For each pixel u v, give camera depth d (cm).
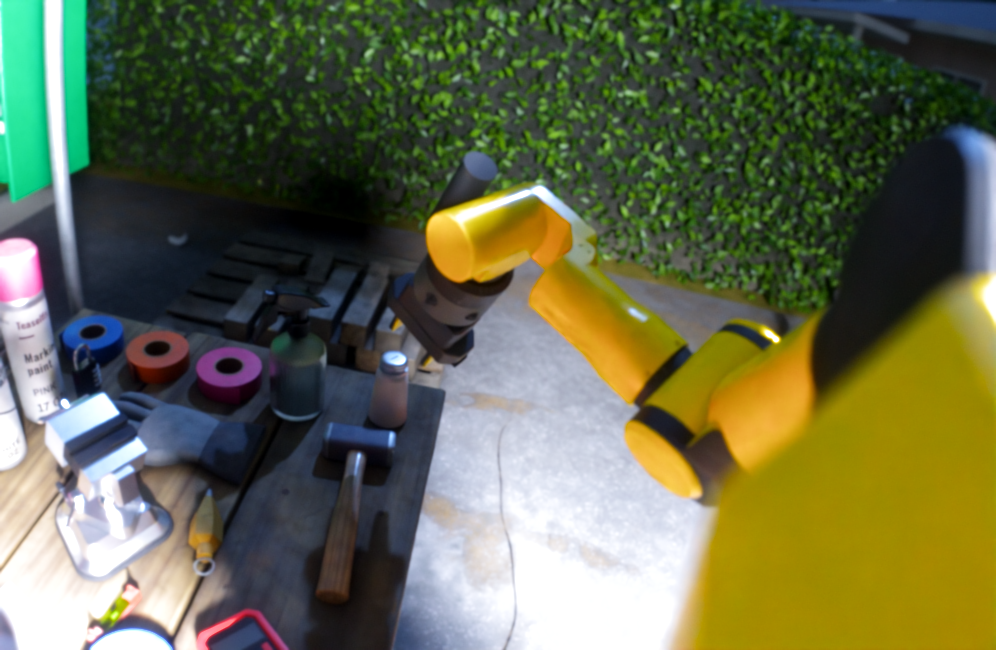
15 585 50.4
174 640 52.1
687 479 40.6
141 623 52.2
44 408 69.2
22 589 50.4
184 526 64.1
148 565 58.3
